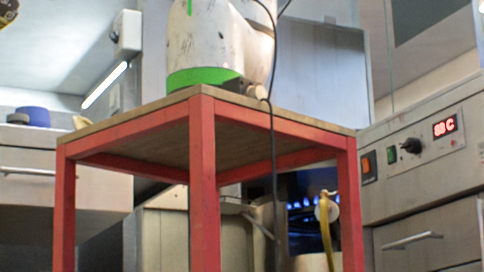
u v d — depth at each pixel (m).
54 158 2.000
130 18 2.904
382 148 1.964
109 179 2.043
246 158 1.690
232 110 1.379
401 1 3.259
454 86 1.755
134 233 2.794
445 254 1.776
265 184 2.600
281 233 2.398
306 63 3.174
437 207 1.815
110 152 1.622
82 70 6.211
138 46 2.891
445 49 7.063
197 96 1.340
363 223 2.001
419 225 1.862
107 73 6.237
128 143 1.572
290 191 2.409
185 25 1.576
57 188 1.548
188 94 1.355
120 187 2.050
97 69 6.203
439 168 1.779
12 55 5.905
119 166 1.635
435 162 1.793
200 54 1.554
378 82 7.746
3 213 2.017
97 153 1.606
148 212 2.768
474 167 1.685
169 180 1.726
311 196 2.767
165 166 1.714
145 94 2.873
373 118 3.230
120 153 1.631
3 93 6.444
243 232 2.891
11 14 2.010
